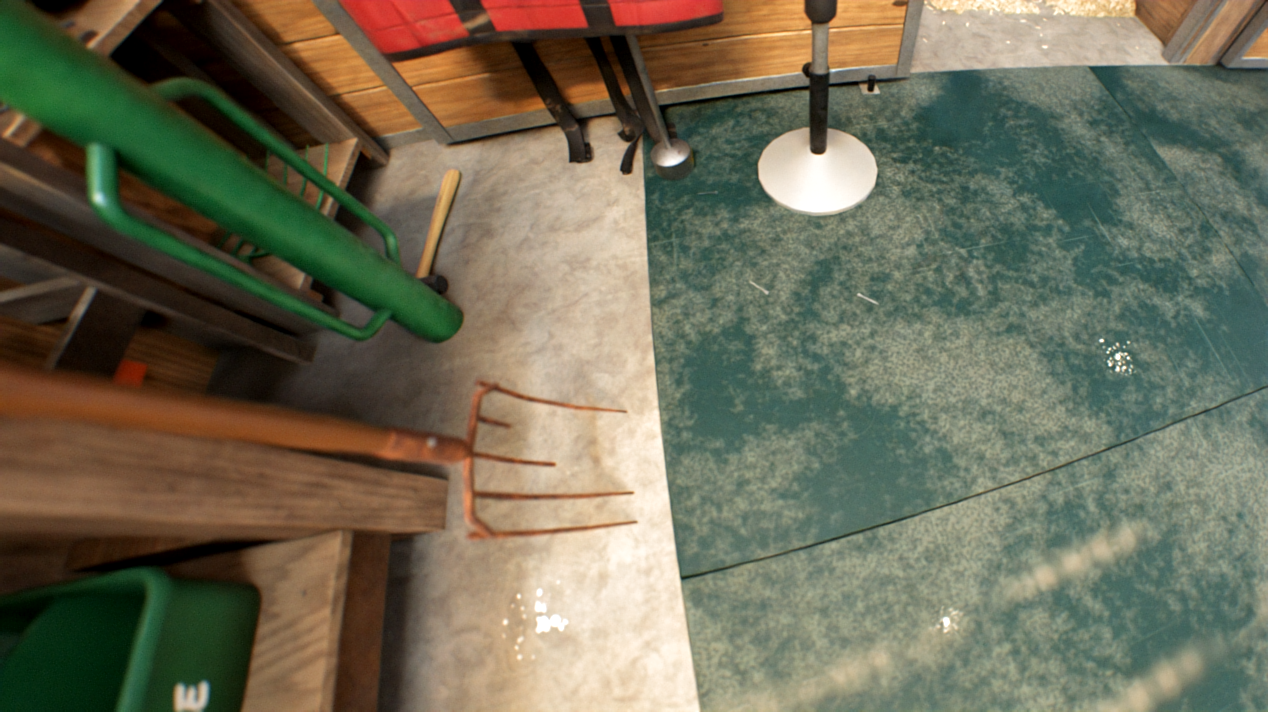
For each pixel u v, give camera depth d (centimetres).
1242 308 103.2
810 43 109.9
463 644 59.8
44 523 26.4
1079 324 96.3
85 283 45.9
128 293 49.7
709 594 67.3
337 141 90.7
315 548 48.2
